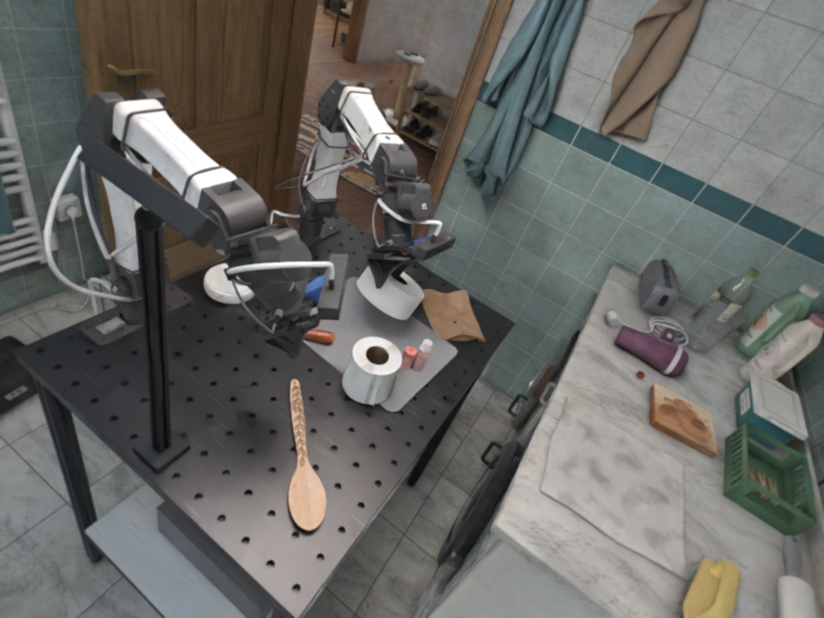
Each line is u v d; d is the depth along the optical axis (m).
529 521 0.852
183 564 1.212
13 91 1.508
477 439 2.078
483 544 1.014
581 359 1.266
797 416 1.185
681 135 1.511
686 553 0.898
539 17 1.470
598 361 1.282
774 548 0.970
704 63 1.408
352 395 0.932
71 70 1.612
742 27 1.334
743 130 1.427
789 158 1.401
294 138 2.563
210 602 1.168
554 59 1.487
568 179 1.745
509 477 1.202
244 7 1.809
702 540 0.932
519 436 1.600
